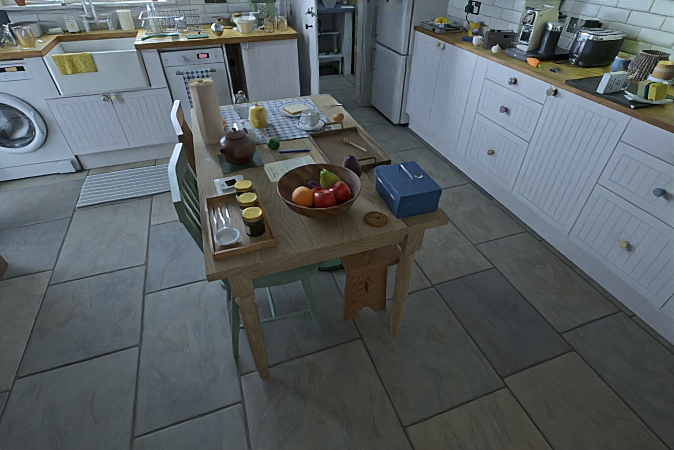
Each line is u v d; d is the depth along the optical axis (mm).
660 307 1670
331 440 1371
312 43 2831
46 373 1571
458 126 2788
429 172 2931
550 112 2001
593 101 1743
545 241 2277
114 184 2745
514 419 1436
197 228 1253
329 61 5292
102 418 1427
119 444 1355
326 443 1363
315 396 1501
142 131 2857
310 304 1584
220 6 3022
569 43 2287
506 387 1541
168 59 2621
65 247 2201
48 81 2452
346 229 1165
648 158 1587
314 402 1482
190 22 3017
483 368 1604
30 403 1471
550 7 2152
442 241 2270
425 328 1765
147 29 2586
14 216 2438
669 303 1630
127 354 1645
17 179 2803
